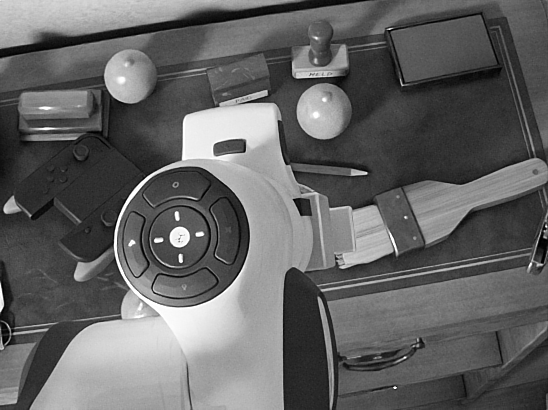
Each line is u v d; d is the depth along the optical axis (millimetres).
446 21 1021
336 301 915
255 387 490
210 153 629
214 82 950
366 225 926
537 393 1768
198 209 479
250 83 970
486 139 979
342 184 961
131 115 992
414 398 1668
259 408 491
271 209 512
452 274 923
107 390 505
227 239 472
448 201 935
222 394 490
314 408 503
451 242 936
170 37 1029
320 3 1083
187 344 483
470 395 1637
